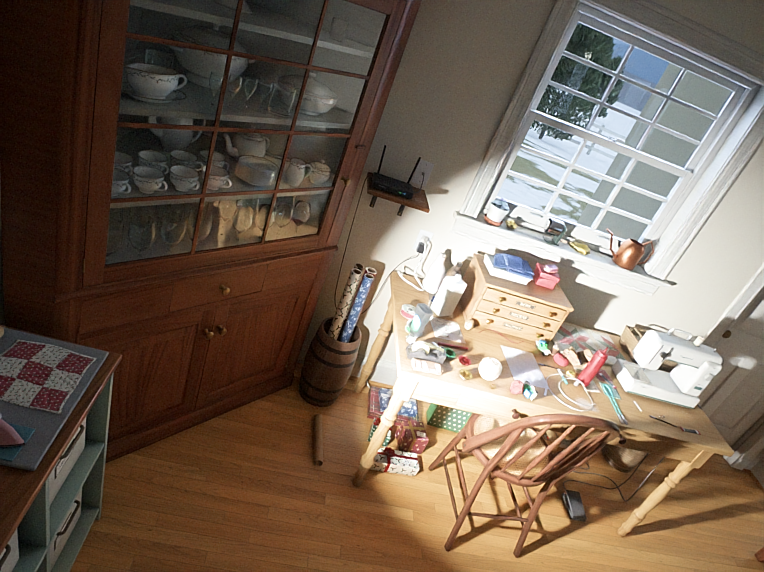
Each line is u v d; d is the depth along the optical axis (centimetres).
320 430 244.1
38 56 110.0
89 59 114.5
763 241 253.6
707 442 217.4
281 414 249.1
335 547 200.6
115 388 180.0
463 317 236.7
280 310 225.3
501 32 200.6
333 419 258.1
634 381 225.8
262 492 210.1
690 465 227.2
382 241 247.0
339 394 266.9
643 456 291.7
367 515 217.9
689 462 227.0
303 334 250.3
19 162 122.1
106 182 134.5
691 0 196.1
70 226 134.0
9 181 124.4
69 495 140.1
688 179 244.0
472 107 215.5
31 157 121.6
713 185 236.1
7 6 104.7
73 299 147.2
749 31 202.4
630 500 281.8
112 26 114.1
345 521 211.9
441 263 241.2
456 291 224.5
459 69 207.4
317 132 179.9
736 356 304.4
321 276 232.7
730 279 264.9
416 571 203.6
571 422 174.2
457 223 241.8
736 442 344.5
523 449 191.4
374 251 249.7
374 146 222.8
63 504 137.5
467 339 221.5
